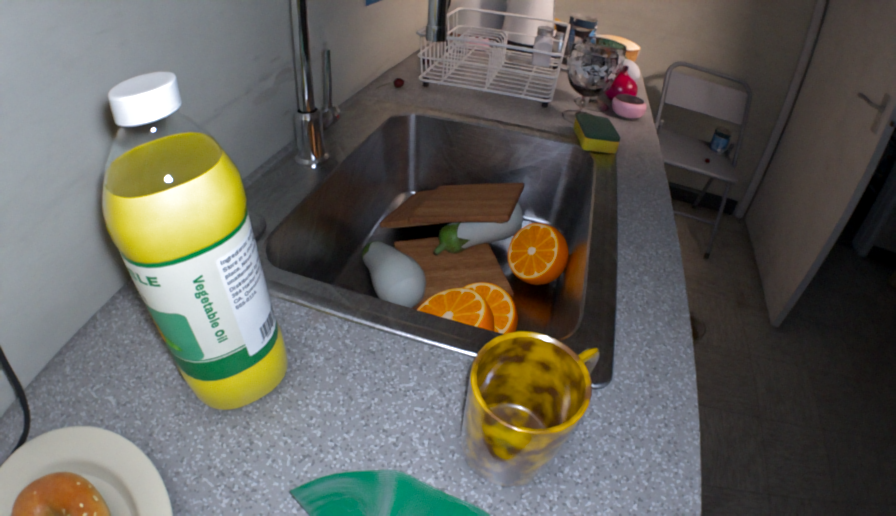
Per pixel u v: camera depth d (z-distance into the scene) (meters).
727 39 1.810
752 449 1.230
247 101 0.599
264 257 0.504
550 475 0.327
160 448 0.317
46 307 0.356
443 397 0.381
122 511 0.265
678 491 0.312
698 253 2.034
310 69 0.587
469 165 0.862
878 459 1.118
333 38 0.770
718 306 1.755
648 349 0.429
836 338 1.606
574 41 1.134
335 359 0.406
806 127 1.678
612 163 0.725
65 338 0.384
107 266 0.429
